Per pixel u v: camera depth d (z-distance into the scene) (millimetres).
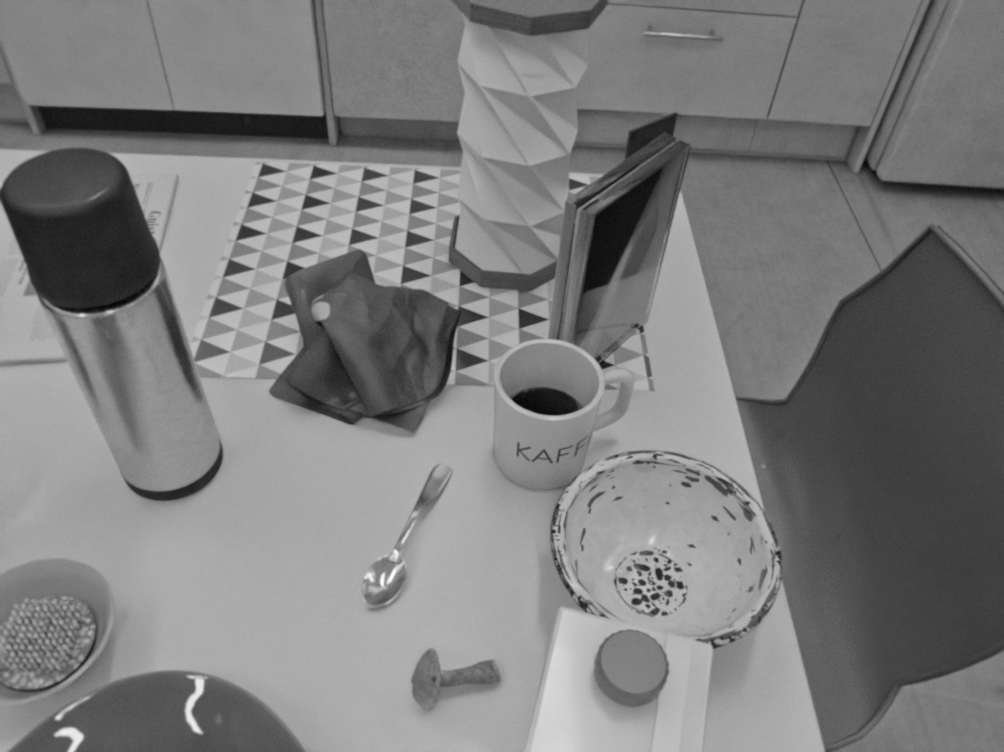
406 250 840
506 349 754
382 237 852
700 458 684
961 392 789
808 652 865
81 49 2037
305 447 664
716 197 2241
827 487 967
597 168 2297
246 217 860
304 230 852
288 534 609
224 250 822
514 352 625
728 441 699
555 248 819
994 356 753
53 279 459
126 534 599
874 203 2278
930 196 2325
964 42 1981
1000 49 1994
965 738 1274
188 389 565
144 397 536
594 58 2110
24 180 444
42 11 1962
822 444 984
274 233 845
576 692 347
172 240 829
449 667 549
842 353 956
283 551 599
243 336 742
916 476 844
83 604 540
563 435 596
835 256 2099
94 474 632
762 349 1845
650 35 2023
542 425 586
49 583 542
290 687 532
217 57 2063
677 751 332
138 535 599
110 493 622
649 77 2151
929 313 828
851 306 934
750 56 2111
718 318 1906
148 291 495
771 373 1796
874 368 909
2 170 892
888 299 878
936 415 819
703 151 2390
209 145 2251
